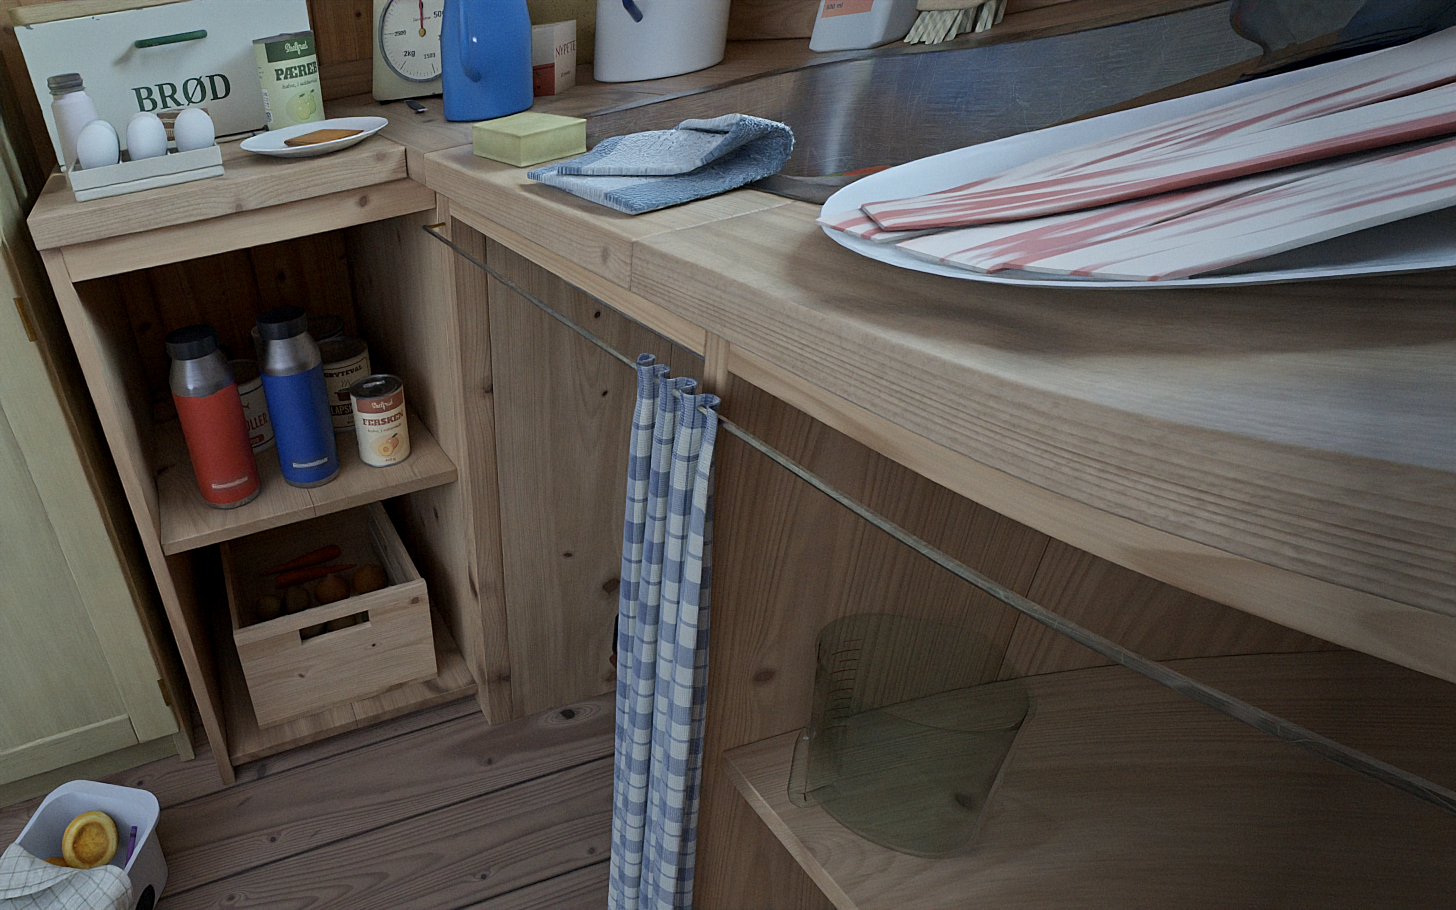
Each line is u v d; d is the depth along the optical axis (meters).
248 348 1.470
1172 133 0.378
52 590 1.065
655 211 0.502
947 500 0.554
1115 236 0.305
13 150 1.051
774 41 1.040
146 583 1.219
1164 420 0.246
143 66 0.996
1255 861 0.564
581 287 0.603
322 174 0.831
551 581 1.142
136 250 0.835
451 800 1.158
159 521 1.060
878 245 0.355
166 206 0.810
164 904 1.091
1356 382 0.251
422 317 1.054
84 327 0.860
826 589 0.571
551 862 1.060
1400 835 0.585
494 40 0.855
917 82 0.775
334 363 1.144
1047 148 0.424
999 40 0.723
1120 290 0.315
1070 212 0.335
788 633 0.584
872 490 0.534
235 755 1.222
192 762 1.286
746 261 0.404
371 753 1.248
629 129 0.823
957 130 0.750
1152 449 0.248
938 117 0.763
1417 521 0.224
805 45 0.963
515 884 1.042
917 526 0.560
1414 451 0.227
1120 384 0.263
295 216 0.856
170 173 0.830
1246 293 0.299
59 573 1.056
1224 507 0.241
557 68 0.964
